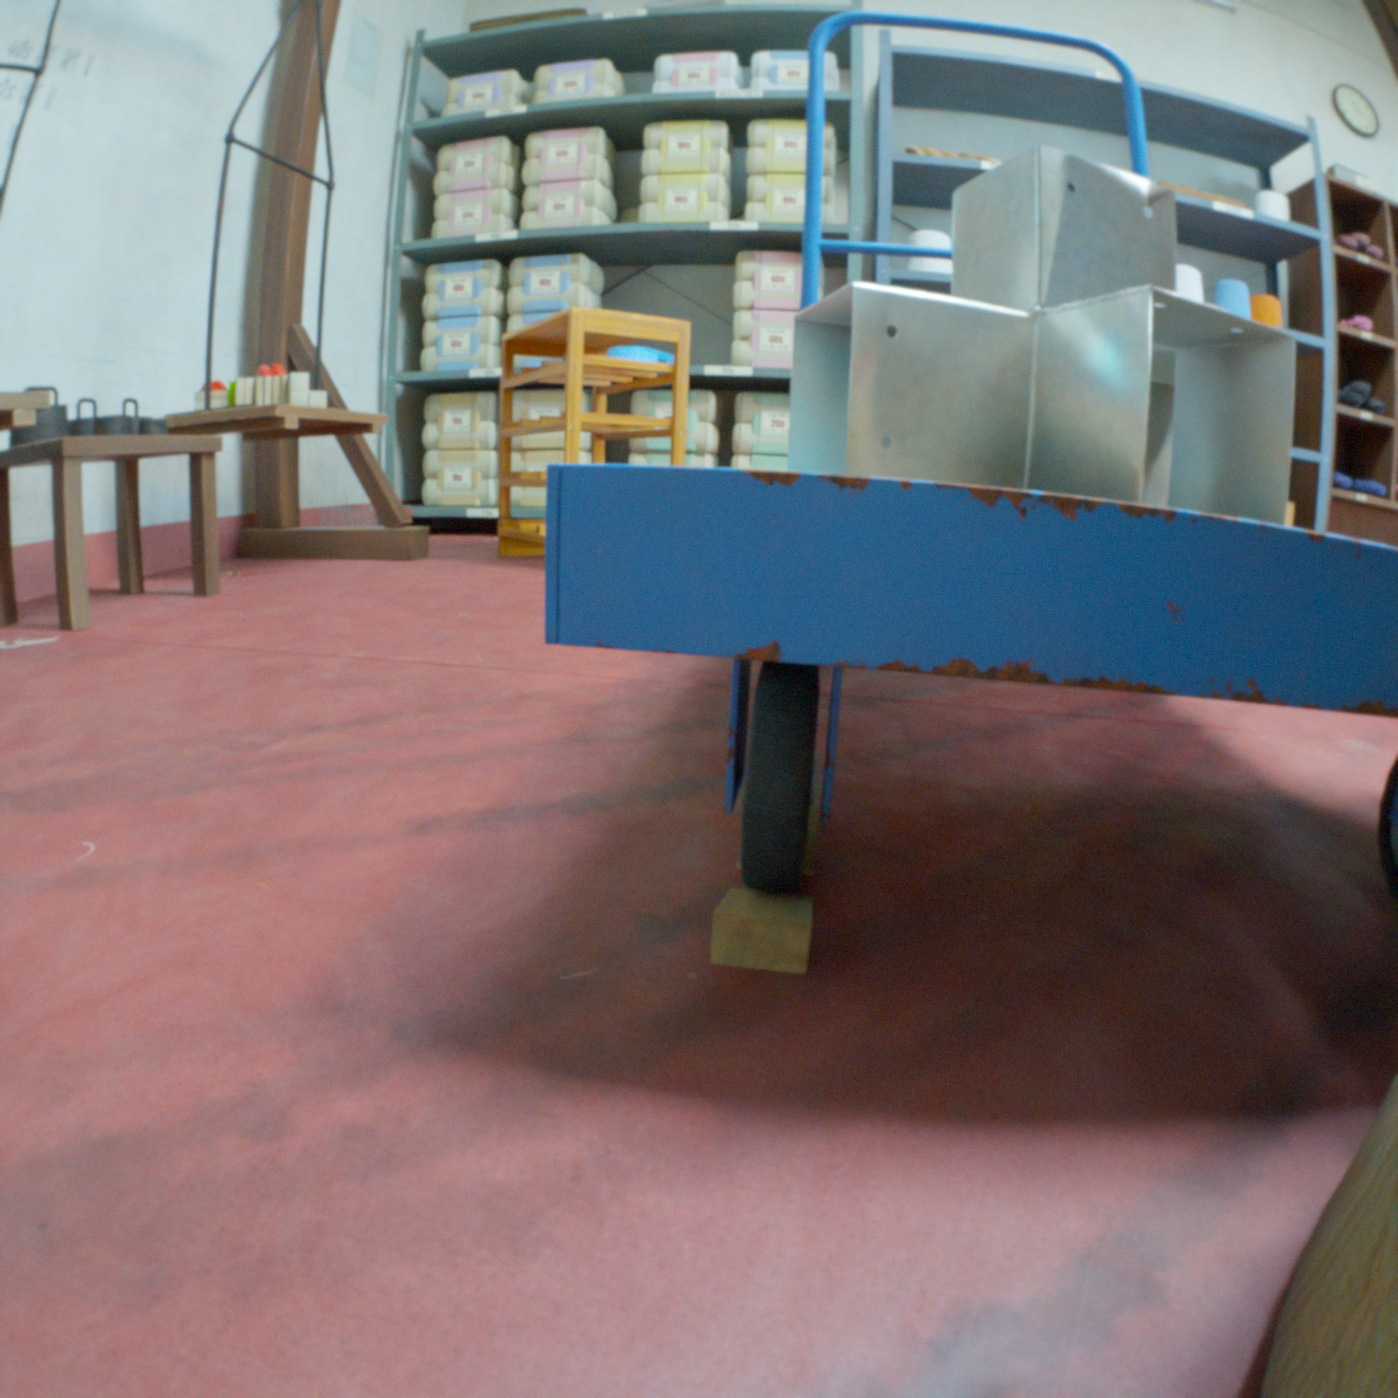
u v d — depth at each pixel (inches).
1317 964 13.61
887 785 23.65
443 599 54.73
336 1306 6.97
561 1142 10.01
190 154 61.57
